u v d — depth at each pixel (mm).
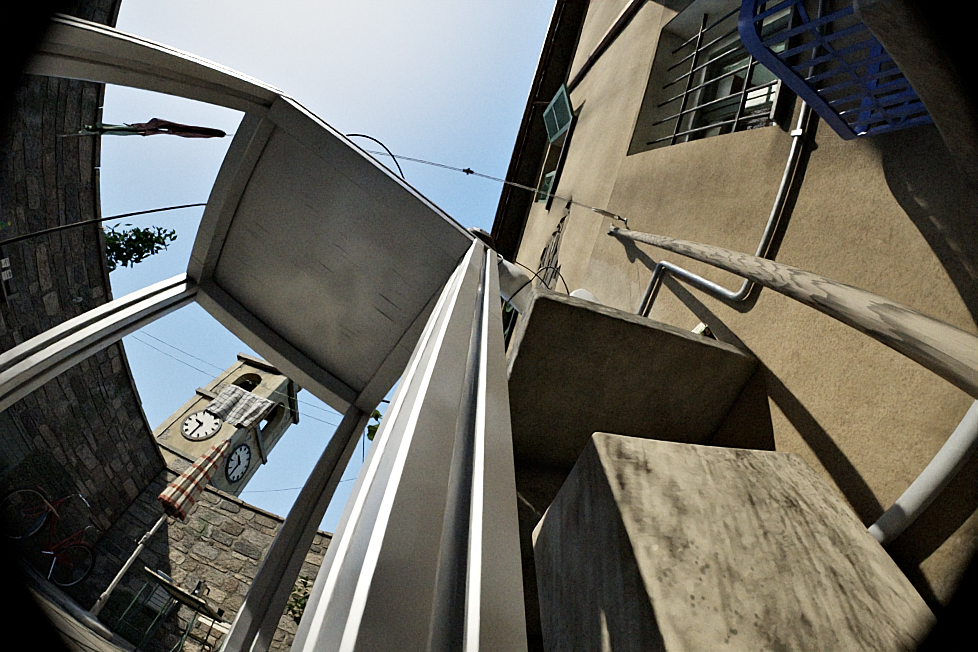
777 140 570
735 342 663
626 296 1300
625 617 174
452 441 87
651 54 1363
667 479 276
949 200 188
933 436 192
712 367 569
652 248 1158
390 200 380
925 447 200
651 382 578
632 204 1402
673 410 609
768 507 252
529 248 3991
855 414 331
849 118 360
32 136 902
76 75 82
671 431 633
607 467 282
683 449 330
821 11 341
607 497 261
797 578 166
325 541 3681
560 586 280
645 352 551
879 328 157
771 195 595
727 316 707
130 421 2773
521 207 5259
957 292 184
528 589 507
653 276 1071
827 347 414
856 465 303
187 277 406
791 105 513
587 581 239
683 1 1018
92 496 1987
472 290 220
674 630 135
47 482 1371
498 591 56
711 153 847
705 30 995
